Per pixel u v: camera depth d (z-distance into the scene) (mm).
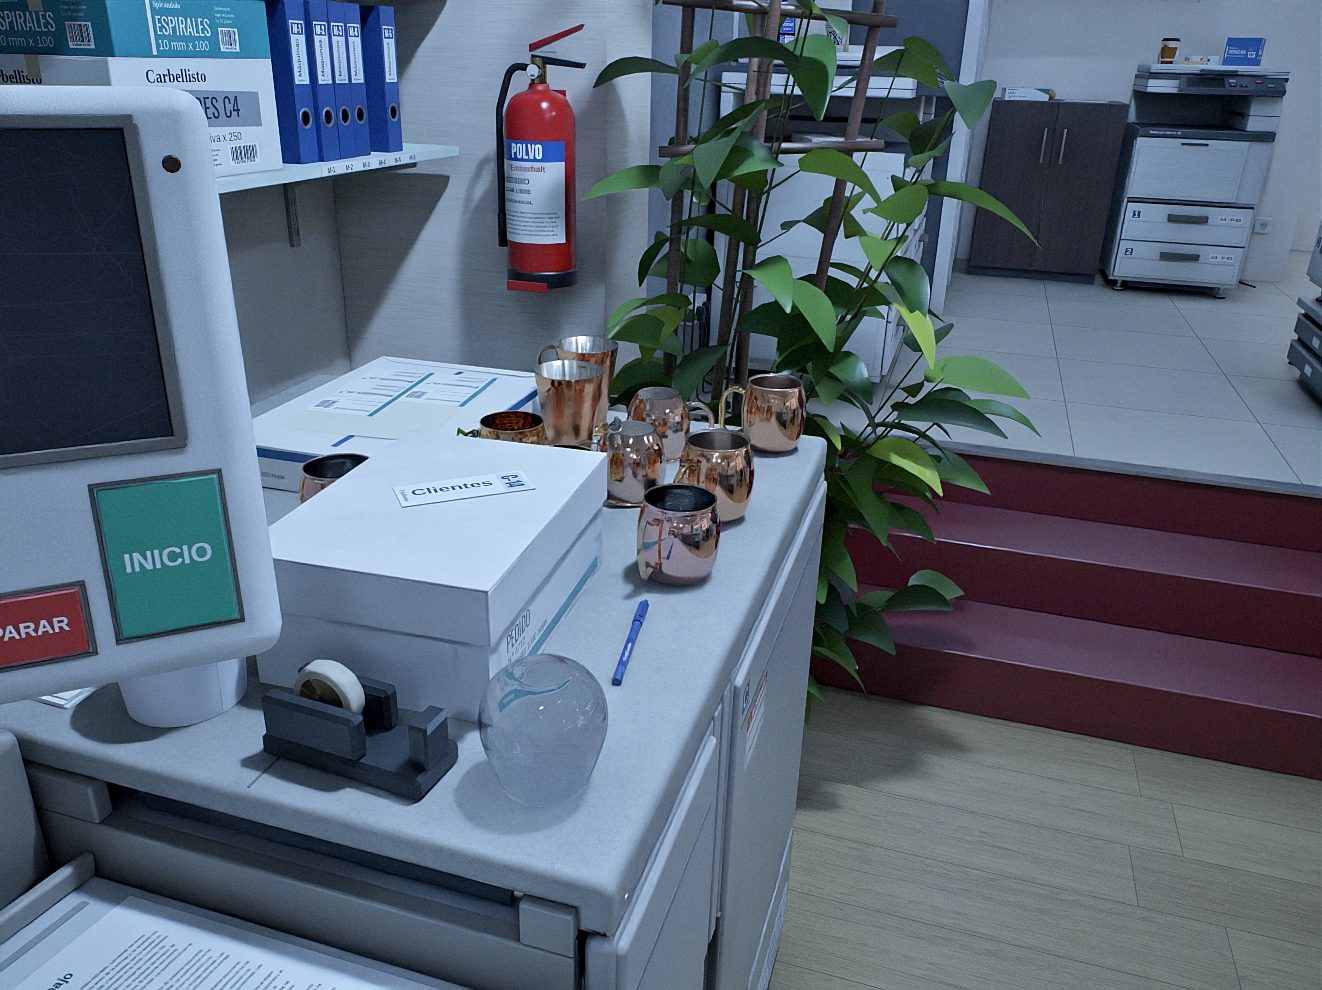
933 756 2560
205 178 461
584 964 747
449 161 2272
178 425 466
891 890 2141
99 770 826
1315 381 3498
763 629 1160
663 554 1076
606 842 742
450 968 776
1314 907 2126
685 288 3309
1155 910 2108
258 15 1612
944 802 2401
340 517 932
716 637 1009
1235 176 4918
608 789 796
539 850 733
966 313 4731
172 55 1458
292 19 1710
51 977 751
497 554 870
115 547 463
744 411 1466
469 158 2255
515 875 724
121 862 855
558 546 973
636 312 2503
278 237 2225
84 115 432
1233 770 2537
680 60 1749
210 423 475
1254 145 4869
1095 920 2079
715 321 3555
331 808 769
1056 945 2017
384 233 2387
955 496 3129
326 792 785
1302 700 2509
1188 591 2732
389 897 781
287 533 898
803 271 3396
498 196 2148
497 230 2298
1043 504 3056
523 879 723
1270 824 2357
